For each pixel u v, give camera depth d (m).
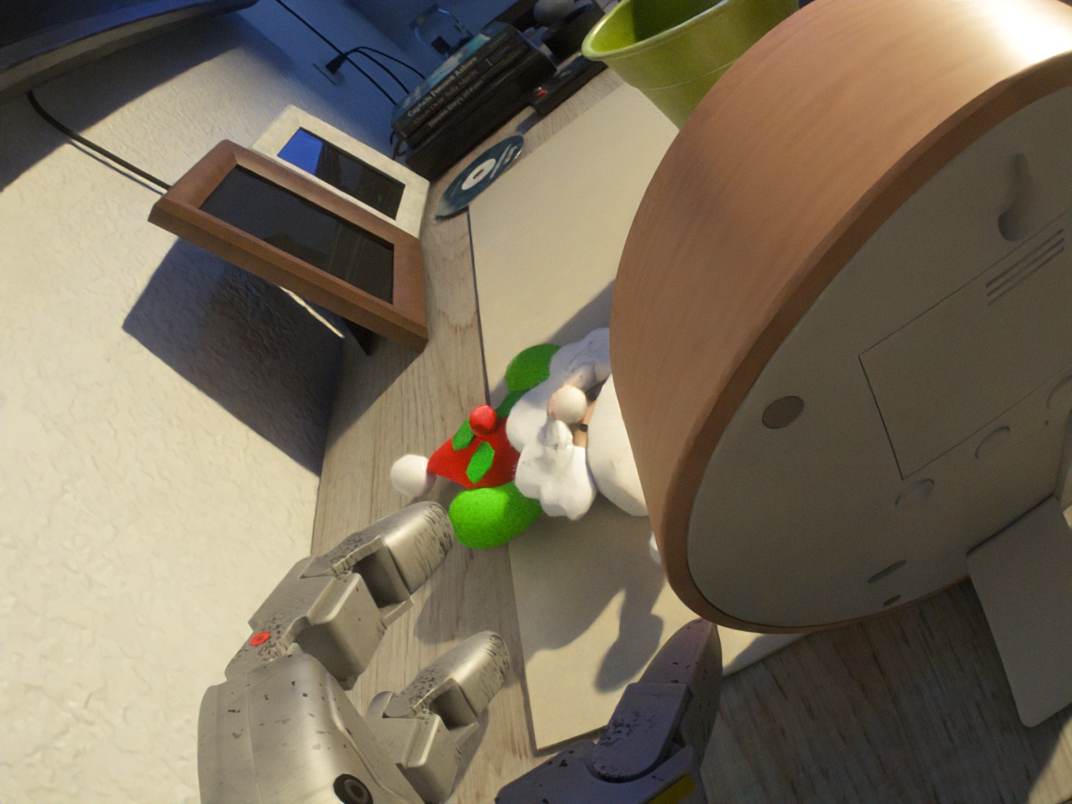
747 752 0.155
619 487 0.207
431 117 0.679
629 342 0.096
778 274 0.059
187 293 0.449
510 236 0.461
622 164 0.413
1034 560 0.115
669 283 0.080
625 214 0.371
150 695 0.245
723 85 0.077
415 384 0.429
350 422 0.467
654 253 0.086
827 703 0.149
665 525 0.085
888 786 0.120
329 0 1.523
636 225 0.093
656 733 0.106
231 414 0.426
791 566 0.102
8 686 0.175
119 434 0.324
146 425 0.348
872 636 0.152
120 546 0.284
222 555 0.348
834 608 0.125
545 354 0.289
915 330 0.063
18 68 0.237
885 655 0.145
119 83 0.483
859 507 0.091
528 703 0.218
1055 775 0.085
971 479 0.093
